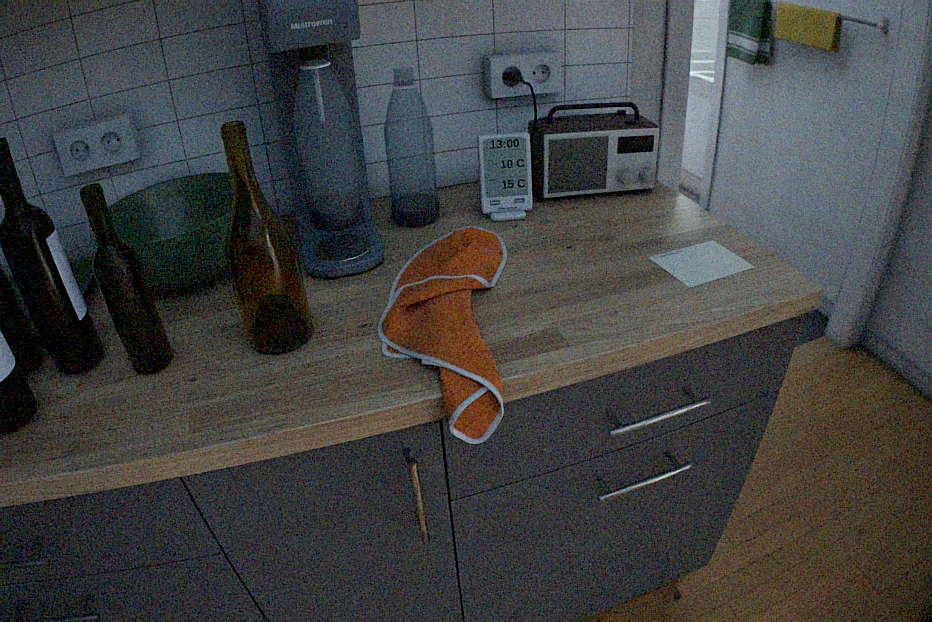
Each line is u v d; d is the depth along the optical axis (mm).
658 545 1052
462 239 926
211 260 811
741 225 2645
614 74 1141
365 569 797
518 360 679
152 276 780
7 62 765
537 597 1006
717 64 2504
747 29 2132
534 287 816
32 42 767
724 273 822
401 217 995
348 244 909
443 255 885
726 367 815
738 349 803
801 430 1680
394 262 899
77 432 588
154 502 615
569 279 830
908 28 1408
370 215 987
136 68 857
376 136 1062
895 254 1799
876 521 1339
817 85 1977
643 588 1148
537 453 771
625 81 1156
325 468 667
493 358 672
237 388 655
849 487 1458
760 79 2276
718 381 826
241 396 643
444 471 733
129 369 691
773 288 781
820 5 1835
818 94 1986
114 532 620
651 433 836
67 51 798
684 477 941
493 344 708
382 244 907
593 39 1087
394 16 956
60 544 604
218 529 668
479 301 792
